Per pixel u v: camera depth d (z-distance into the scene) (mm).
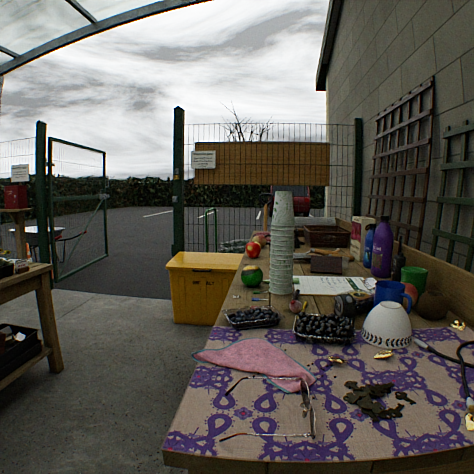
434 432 333
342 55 3202
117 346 2060
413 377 474
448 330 641
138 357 1935
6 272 1311
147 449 1140
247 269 1011
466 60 1018
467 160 1100
